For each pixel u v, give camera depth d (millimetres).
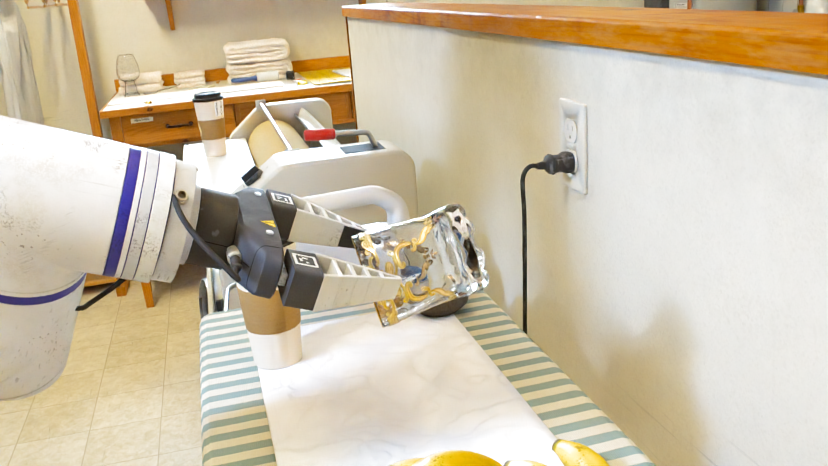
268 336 889
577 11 1030
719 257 723
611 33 830
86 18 3708
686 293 787
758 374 691
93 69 3781
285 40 3784
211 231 578
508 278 1302
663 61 764
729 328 724
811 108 581
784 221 629
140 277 567
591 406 785
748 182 666
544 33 993
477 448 724
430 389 836
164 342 3108
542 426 751
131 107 3188
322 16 3999
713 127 703
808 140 589
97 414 2592
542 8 1189
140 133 3237
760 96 635
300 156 1485
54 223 520
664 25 733
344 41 4064
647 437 911
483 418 773
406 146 1862
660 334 848
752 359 696
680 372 819
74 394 2738
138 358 2984
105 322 3348
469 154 1405
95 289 3750
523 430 747
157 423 2511
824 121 570
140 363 2941
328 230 684
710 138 709
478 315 1018
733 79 665
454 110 1452
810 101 581
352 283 583
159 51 3838
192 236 539
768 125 631
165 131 3262
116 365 2938
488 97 1264
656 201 817
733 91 667
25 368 600
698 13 826
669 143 776
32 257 533
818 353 612
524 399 808
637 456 698
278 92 3314
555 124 1031
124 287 3625
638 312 889
